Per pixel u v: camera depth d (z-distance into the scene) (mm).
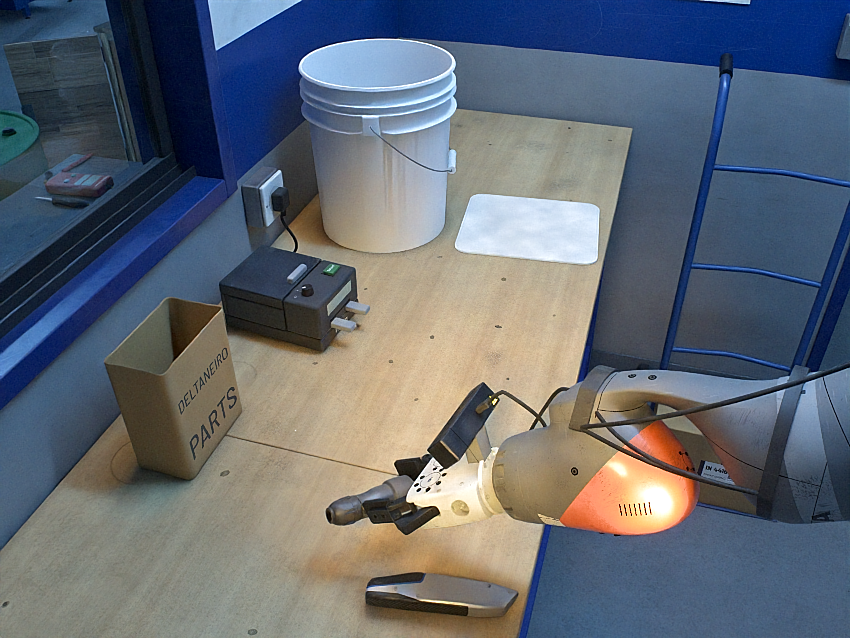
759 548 2061
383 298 1459
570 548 2072
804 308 2287
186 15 1215
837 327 2857
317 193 1820
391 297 1461
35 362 996
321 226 1682
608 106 2116
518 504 811
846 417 629
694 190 2181
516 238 1628
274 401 1229
